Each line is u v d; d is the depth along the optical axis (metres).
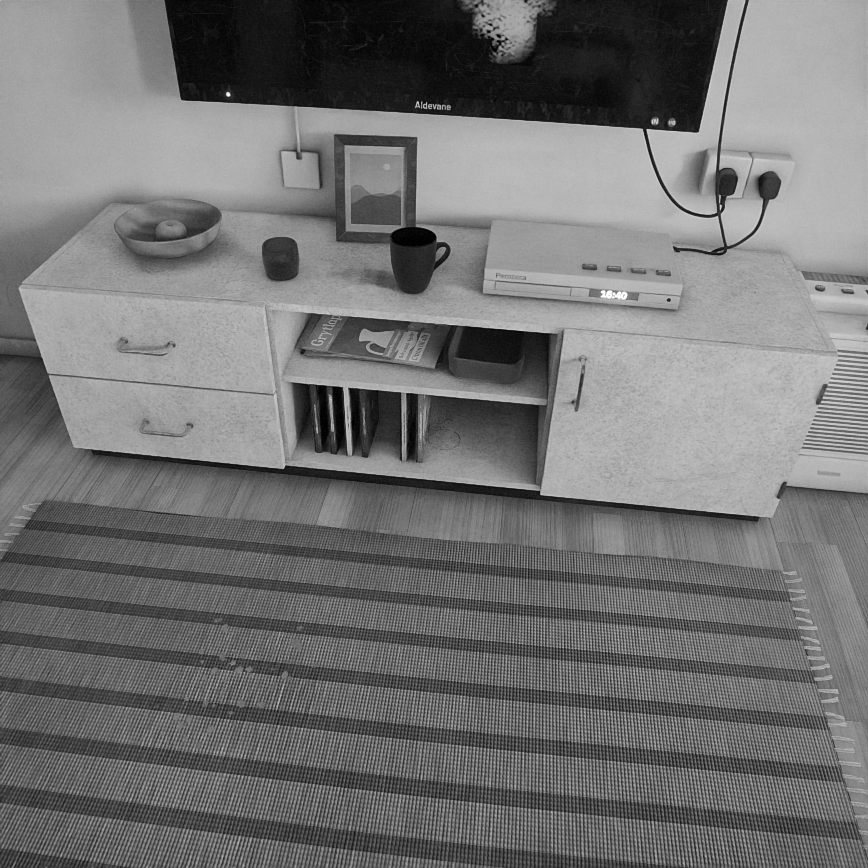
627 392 1.419
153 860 1.081
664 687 1.325
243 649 1.363
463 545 1.570
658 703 1.300
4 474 1.702
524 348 1.531
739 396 1.396
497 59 1.337
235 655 1.353
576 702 1.299
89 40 1.539
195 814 1.135
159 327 1.453
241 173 1.681
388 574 1.506
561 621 1.429
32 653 1.342
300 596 1.459
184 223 1.616
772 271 1.561
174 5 1.341
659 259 1.458
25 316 1.994
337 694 1.299
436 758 1.215
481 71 1.352
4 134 1.686
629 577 1.515
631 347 1.359
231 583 1.477
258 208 1.729
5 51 1.570
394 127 1.581
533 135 1.558
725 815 1.153
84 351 1.510
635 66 1.317
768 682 1.336
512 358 1.583
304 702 1.285
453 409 1.804
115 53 1.550
